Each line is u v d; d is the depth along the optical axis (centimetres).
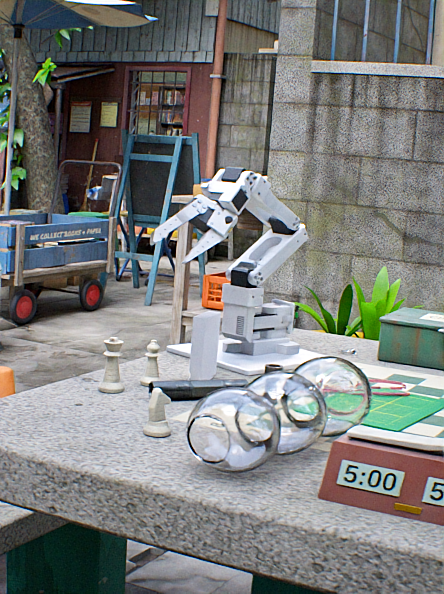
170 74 1388.0
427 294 369.4
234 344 144.1
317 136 381.2
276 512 83.8
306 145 384.0
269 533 83.6
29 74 774.2
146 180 613.1
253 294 138.8
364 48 372.8
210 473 93.0
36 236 494.9
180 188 603.4
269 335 145.8
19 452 96.0
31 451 95.8
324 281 388.7
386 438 87.5
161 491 88.4
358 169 375.3
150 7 859.2
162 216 584.6
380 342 148.1
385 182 370.9
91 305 552.7
